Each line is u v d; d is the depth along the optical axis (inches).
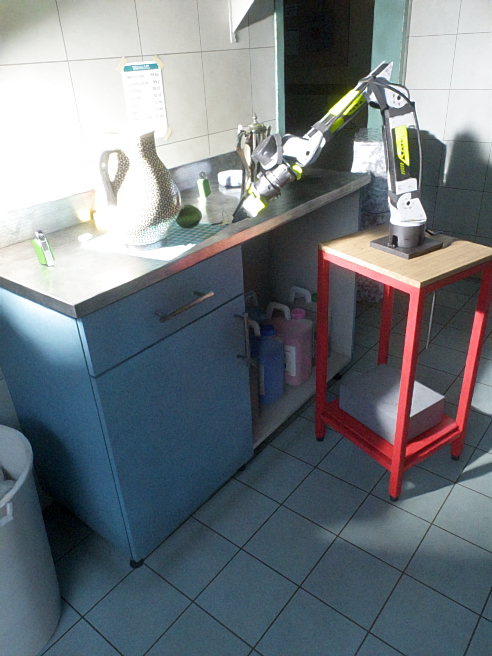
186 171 67.66
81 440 49.41
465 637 48.91
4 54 47.47
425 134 113.36
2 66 47.60
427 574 54.74
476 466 67.89
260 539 59.63
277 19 74.43
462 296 111.54
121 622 51.88
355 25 113.26
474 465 68.07
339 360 84.05
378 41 107.90
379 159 97.21
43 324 44.22
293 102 130.02
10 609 44.75
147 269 44.28
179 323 48.76
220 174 70.60
